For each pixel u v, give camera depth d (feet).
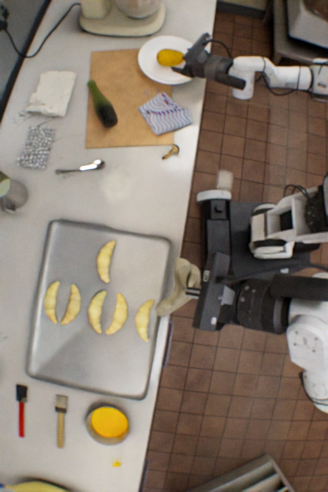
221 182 6.328
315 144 6.461
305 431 5.711
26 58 3.476
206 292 1.566
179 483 5.572
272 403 5.799
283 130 6.490
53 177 3.281
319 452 5.639
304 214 3.237
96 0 3.117
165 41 3.392
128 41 3.502
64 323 3.040
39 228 3.215
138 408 3.001
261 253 4.162
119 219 3.230
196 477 5.592
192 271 2.486
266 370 5.885
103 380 3.025
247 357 5.918
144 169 3.295
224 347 5.942
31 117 3.369
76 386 2.983
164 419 5.759
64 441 2.943
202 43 2.785
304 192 3.171
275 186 6.331
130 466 2.916
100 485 2.879
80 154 3.313
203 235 5.723
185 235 6.197
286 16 5.450
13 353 3.055
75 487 2.870
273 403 5.798
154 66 3.409
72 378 3.024
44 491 2.671
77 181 3.277
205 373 5.879
